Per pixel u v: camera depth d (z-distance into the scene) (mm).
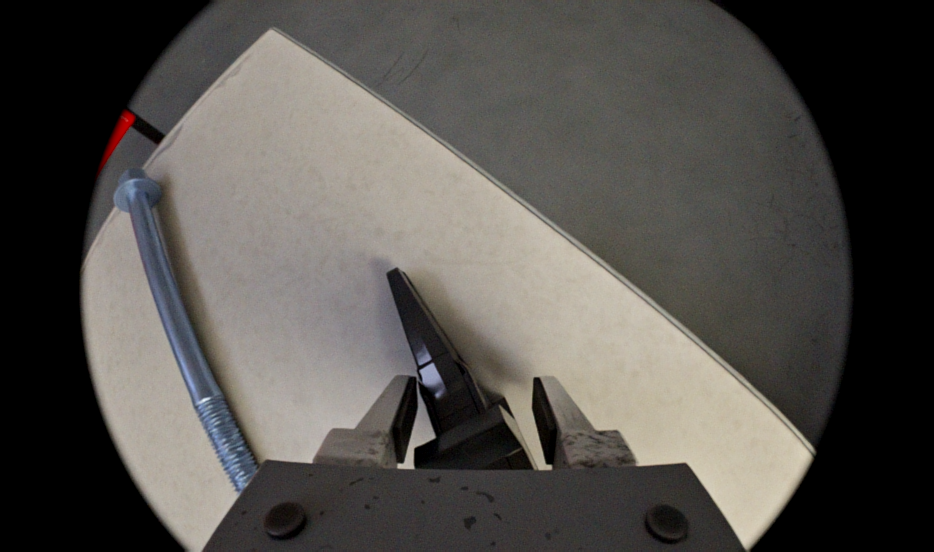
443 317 122
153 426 130
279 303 132
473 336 120
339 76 151
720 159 869
